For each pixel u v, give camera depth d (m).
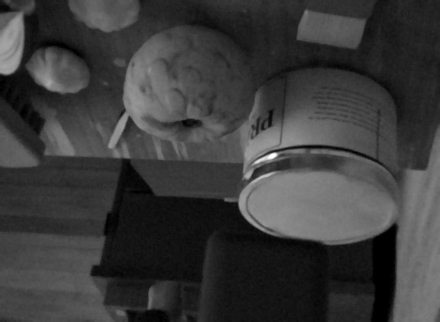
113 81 0.641
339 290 1.370
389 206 0.566
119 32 0.584
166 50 0.521
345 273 1.393
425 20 0.531
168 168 1.348
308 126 0.555
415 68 0.578
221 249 0.138
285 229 0.623
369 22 0.540
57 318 4.186
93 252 3.295
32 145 0.678
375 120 0.570
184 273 1.425
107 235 1.498
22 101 0.675
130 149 0.736
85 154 0.756
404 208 1.293
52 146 0.750
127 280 1.435
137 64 0.533
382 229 0.599
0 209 3.027
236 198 1.321
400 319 1.277
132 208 1.522
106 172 2.647
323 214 0.591
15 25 0.521
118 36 0.588
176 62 0.515
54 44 0.607
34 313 4.159
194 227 1.482
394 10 0.526
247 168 0.583
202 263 1.438
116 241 1.486
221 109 0.530
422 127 0.644
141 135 0.711
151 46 0.531
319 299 0.136
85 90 0.658
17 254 3.426
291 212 0.595
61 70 0.597
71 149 0.750
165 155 0.738
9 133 0.652
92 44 0.601
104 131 0.713
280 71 0.598
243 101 0.537
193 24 0.565
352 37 0.541
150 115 0.538
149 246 1.471
